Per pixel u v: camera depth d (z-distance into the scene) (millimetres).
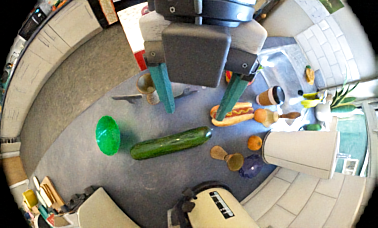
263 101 341
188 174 316
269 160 347
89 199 162
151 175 294
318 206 103
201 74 58
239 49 58
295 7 323
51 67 655
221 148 318
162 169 302
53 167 190
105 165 264
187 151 320
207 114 338
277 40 476
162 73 103
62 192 187
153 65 91
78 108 960
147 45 64
